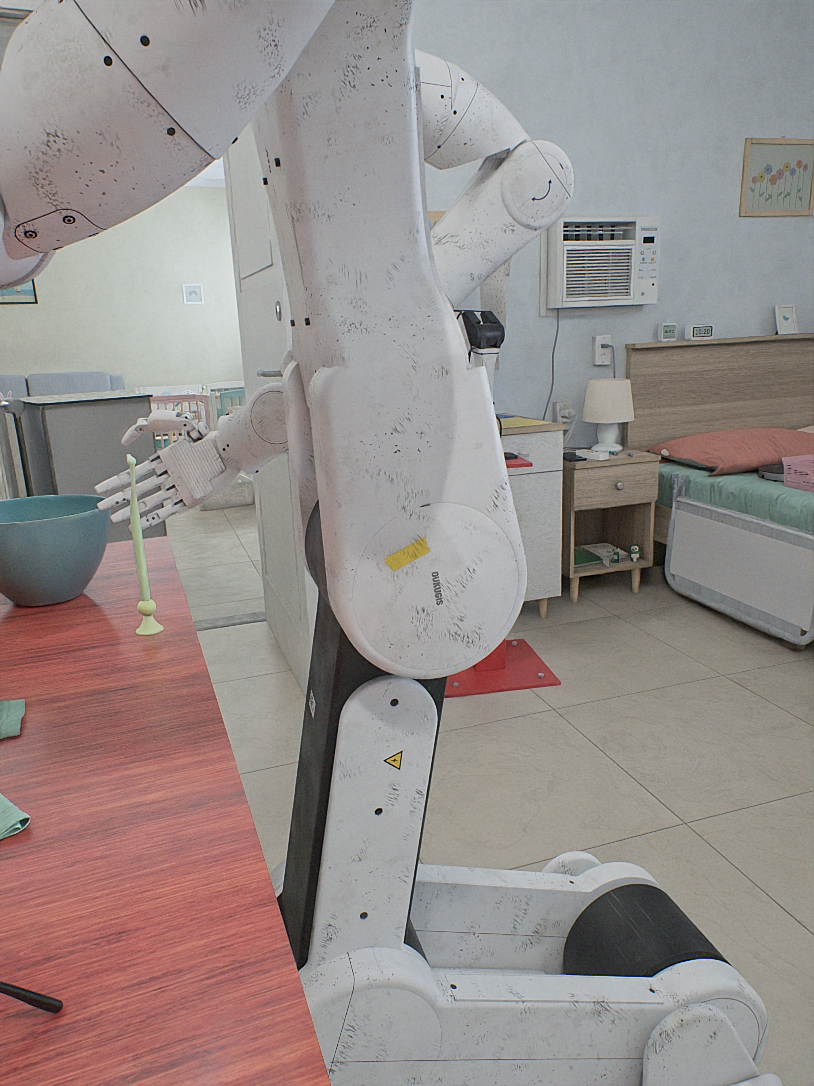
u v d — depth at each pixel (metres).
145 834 0.556
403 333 0.569
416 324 0.573
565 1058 0.767
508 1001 0.733
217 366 8.599
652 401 3.470
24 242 0.403
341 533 0.581
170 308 8.317
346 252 0.581
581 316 3.328
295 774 2.079
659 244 3.233
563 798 1.929
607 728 2.249
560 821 1.842
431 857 1.735
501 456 0.604
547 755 2.121
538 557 2.965
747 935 1.493
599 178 3.212
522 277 3.204
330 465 0.568
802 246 3.595
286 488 2.368
